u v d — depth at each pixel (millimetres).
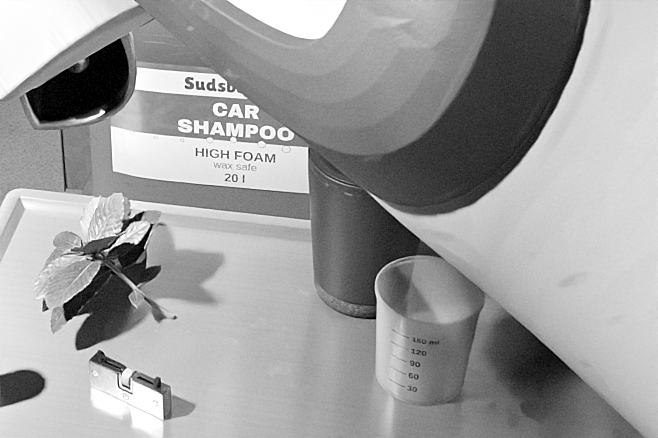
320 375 909
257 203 1080
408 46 213
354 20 224
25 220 1075
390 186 225
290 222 1036
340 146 228
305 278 992
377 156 220
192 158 1070
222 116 1040
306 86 234
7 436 873
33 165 2343
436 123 210
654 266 193
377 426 867
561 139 202
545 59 202
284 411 884
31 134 2423
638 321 197
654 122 193
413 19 213
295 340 939
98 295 993
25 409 902
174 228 1053
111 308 980
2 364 940
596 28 200
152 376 920
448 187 215
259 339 942
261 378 911
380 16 219
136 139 1076
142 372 923
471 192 215
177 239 1041
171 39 1009
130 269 1015
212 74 1020
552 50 201
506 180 210
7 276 1019
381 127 218
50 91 688
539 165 205
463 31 206
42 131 2429
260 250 1023
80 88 687
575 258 204
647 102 194
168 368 925
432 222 225
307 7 238
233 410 888
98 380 908
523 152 207
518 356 910
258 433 870
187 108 1044
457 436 856
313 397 893
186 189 1090
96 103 672
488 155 209
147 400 885
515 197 209
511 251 214
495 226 214
